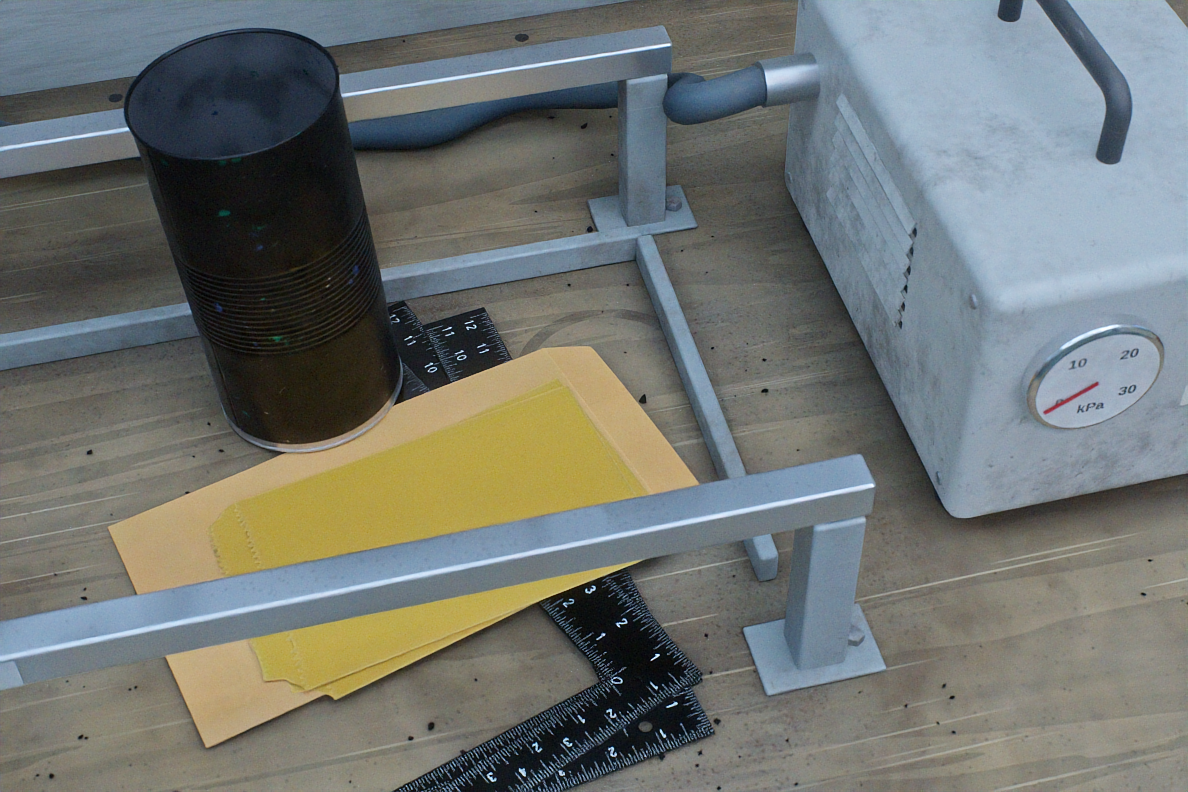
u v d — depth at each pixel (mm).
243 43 855
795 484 742
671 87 964
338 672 826
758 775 793
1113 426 844
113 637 694
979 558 876
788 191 1075
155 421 950
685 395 957
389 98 944
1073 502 900
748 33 1190
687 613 856
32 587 873
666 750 799
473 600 851
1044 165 823
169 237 844
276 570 715
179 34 1161
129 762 803
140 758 804
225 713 816
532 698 823
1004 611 854
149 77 836
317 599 706
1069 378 794
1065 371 790
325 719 817
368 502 896
